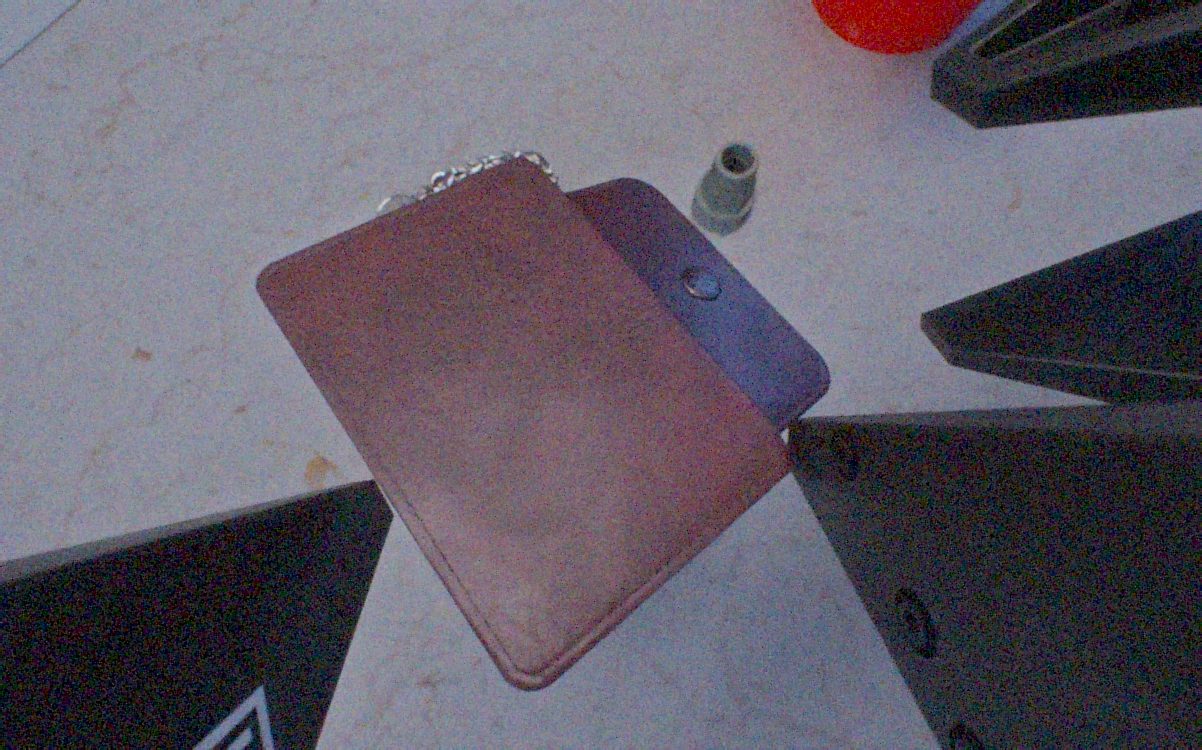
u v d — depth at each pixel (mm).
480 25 388
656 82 372
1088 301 94
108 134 381
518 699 297
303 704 71
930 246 341
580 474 94
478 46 384
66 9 403
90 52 396
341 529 87
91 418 339
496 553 86
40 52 398
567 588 85
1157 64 53
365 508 96
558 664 80
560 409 98
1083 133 352
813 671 294
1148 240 95
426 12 392
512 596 84
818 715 289
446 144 369
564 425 97
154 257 360
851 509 79
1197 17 50
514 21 387
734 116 365
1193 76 53
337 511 87
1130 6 56
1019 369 96
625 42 380
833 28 373
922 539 61
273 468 328
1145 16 56
